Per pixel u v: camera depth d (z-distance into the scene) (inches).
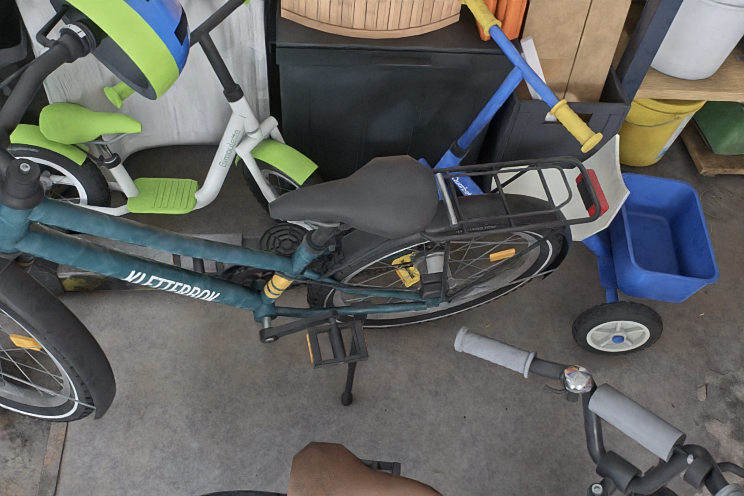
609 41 60.32
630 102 63.81
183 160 68.74
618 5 58.05
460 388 56.35
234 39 56.09
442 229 41.34
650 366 59.38
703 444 55.31
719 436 55.94
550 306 62.25
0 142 27.68
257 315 47.05
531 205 43.51
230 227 64.16
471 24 55.67
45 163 54.43
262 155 54.21
